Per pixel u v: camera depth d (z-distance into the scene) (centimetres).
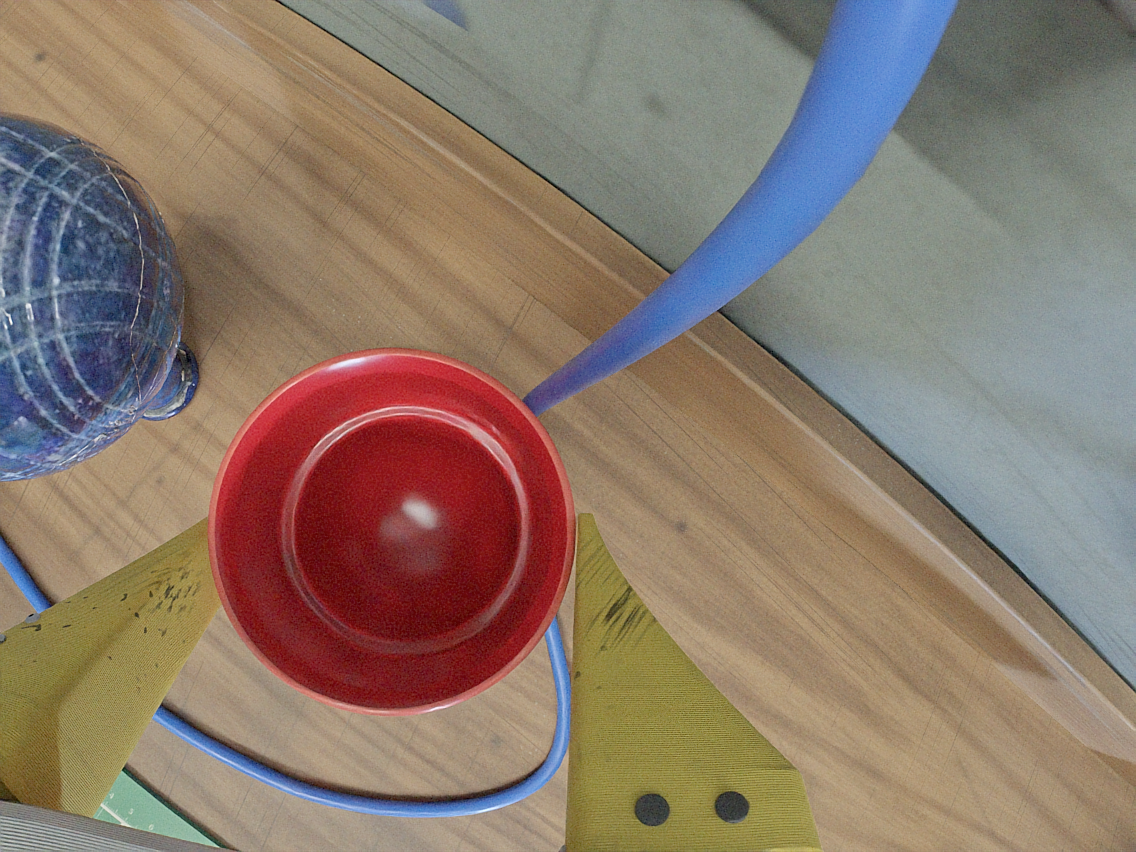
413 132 19.0
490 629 16.6
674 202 16.9
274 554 15.7
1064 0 6.6
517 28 14.4
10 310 9.7
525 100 16.9
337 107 20.6
